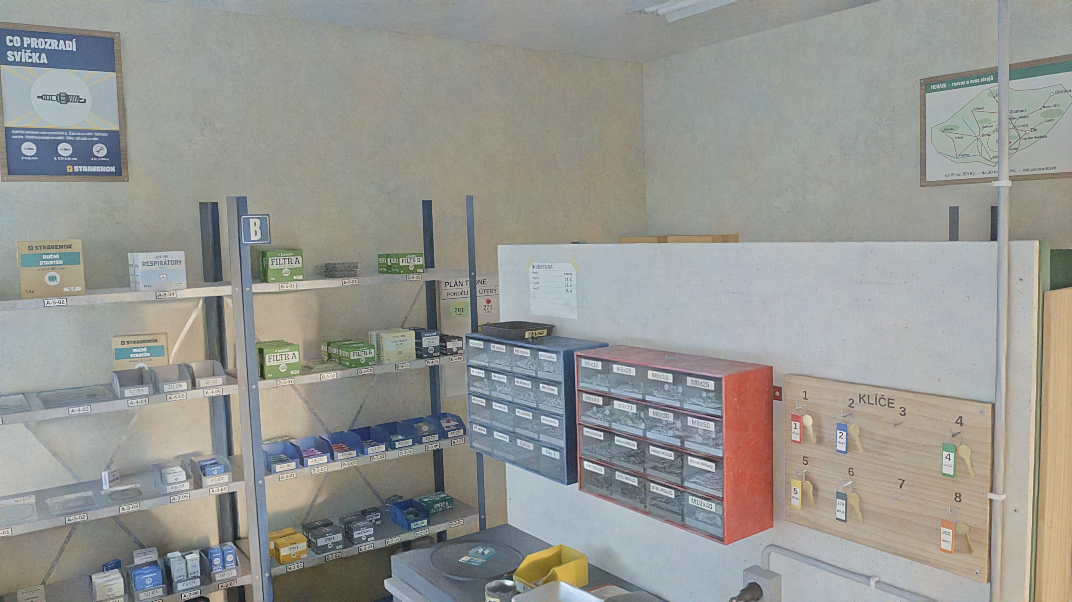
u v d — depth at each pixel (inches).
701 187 168.12
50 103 112.55
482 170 156.00
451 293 152.62
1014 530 49.79
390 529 133.71
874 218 136.90
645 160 180.95
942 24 124.73
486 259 157.49
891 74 132.32
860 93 137.17
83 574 118.06
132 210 119.96
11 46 109.35
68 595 110.81
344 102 138.89
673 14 115.14
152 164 121.29
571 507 87.34
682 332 72.02
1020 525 49.47
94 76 115.68
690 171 170.27
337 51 137.68
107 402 104.76
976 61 120.99
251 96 129.53
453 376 153.72
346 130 139.35
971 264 50.87
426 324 150.37
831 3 133.92
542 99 163.60
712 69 163.25
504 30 146.13
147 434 122.62
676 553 74.68
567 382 77.37
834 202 142.96
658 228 179.26
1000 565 50.27
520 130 160.78
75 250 102.35
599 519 83.57
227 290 113.27
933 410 52.91
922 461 53.78
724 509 61.67
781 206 152.25
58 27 112.36
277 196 132.84
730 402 61.33
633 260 76.51
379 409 145.51
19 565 113.06
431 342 133.65
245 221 113.97
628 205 178.71
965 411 51.16
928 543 53.80
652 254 74.37
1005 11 47.42
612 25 145.00
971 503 51.23
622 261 77.77
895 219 133.81
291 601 137.31
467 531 157.79
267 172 131.67
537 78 162.63
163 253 108.60
